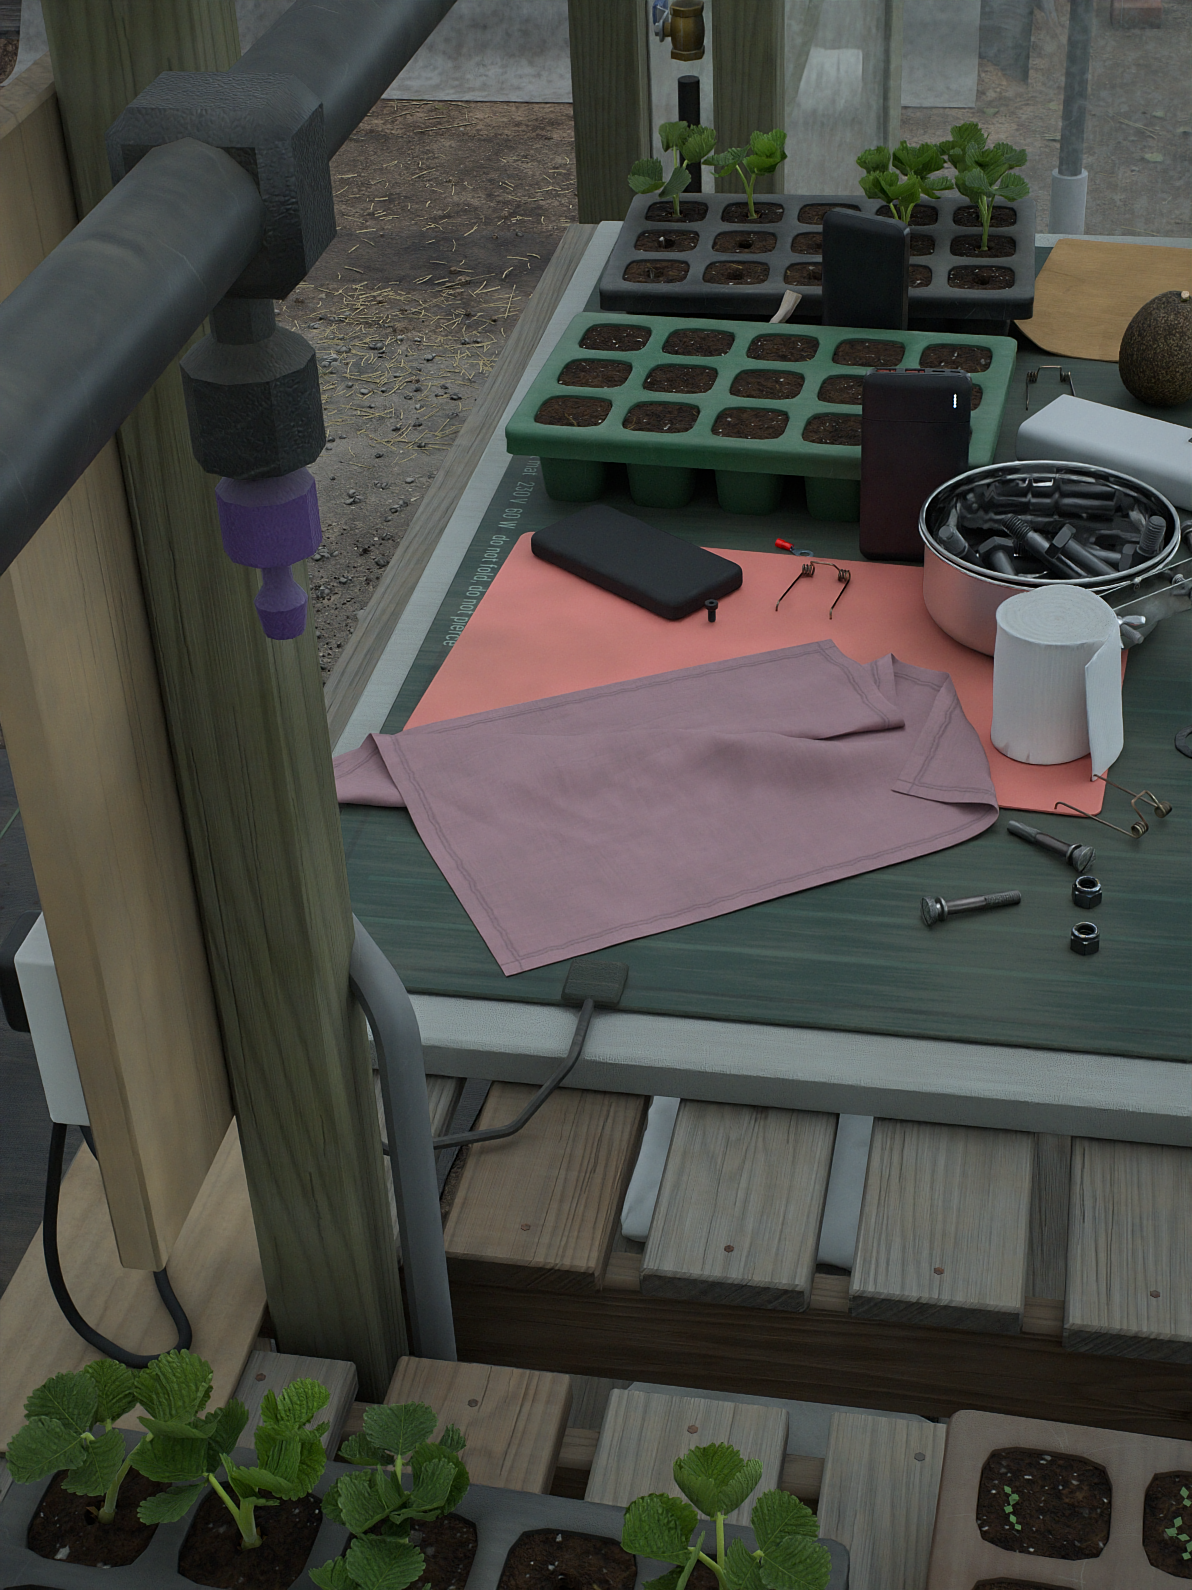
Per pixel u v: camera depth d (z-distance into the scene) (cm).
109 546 83.8
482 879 130.1
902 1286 108.5
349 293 405.5
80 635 81.9
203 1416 103.3
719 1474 87.8
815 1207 112.9
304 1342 108.6
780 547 159.3
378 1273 107.4
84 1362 106.1
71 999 86.8
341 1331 107.7
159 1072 92.5
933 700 142.5
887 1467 100.2
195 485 83.6
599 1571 89.6
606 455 161.3
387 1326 109.7
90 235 30.9
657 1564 89.2
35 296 29.2
